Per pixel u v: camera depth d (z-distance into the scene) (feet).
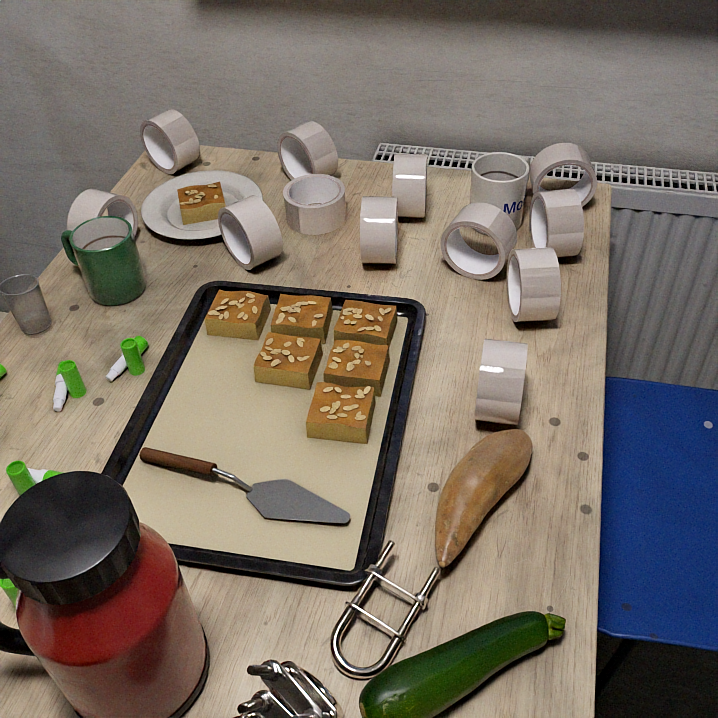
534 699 2.245
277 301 3.522
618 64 4.268
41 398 3.168
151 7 4.692
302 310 3.335
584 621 2.406
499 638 2.247
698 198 4.340
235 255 3.741
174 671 2.094
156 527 2.695
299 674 2.147
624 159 4.636
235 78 4.884
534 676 2.292
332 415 2.902
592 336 3.303
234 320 3.310
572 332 3.325
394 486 2.793
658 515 3.803
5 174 5.903
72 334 3.437
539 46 4.303
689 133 4.436
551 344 3.278
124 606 1.858
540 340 3.298
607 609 3.406
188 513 2.731
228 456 2.905
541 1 4.139
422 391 3.116
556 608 2.440
